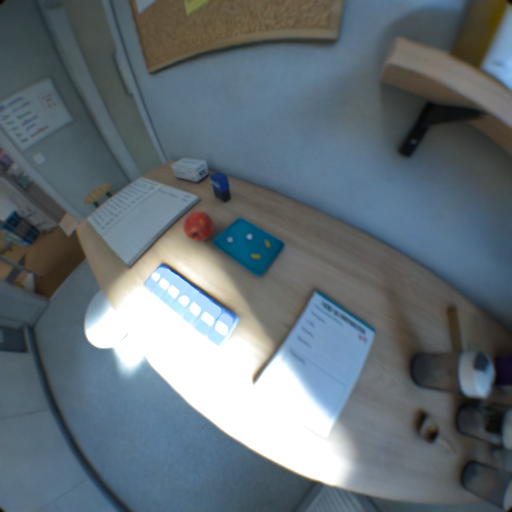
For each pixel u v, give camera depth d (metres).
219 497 0.373
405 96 0.125
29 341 0.653
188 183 0.486
